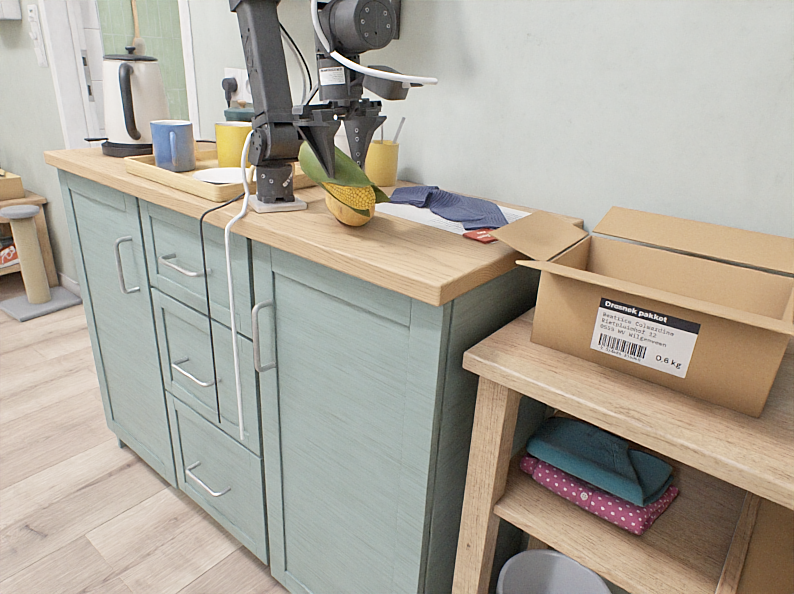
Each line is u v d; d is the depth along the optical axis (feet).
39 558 4.298
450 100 3.523
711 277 2.466
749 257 2.410
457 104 3.498
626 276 2.691
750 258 2.403
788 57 2.396
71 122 7.353
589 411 2.006
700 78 2.625
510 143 3.341
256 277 3.013
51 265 8.890
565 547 2.382
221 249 3.191
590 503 2.521
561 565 3.494
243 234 2.858
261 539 3.887
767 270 2.670
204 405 3.871
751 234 2.559
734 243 2.512
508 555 4.020
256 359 3.016
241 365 3.417
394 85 2.149
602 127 2.974
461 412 2.639
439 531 2.856
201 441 4.111
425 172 3.806
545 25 3.015
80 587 4.086
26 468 5.195
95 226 4.251
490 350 2.333
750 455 1.768
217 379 3.592
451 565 3.144
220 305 3.363
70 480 5.081
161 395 4.309
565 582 3.512
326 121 2.223
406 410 2.536
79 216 4.397
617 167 2.982
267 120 2.757
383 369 2.583
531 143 3.256
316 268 2.664
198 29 4.969
